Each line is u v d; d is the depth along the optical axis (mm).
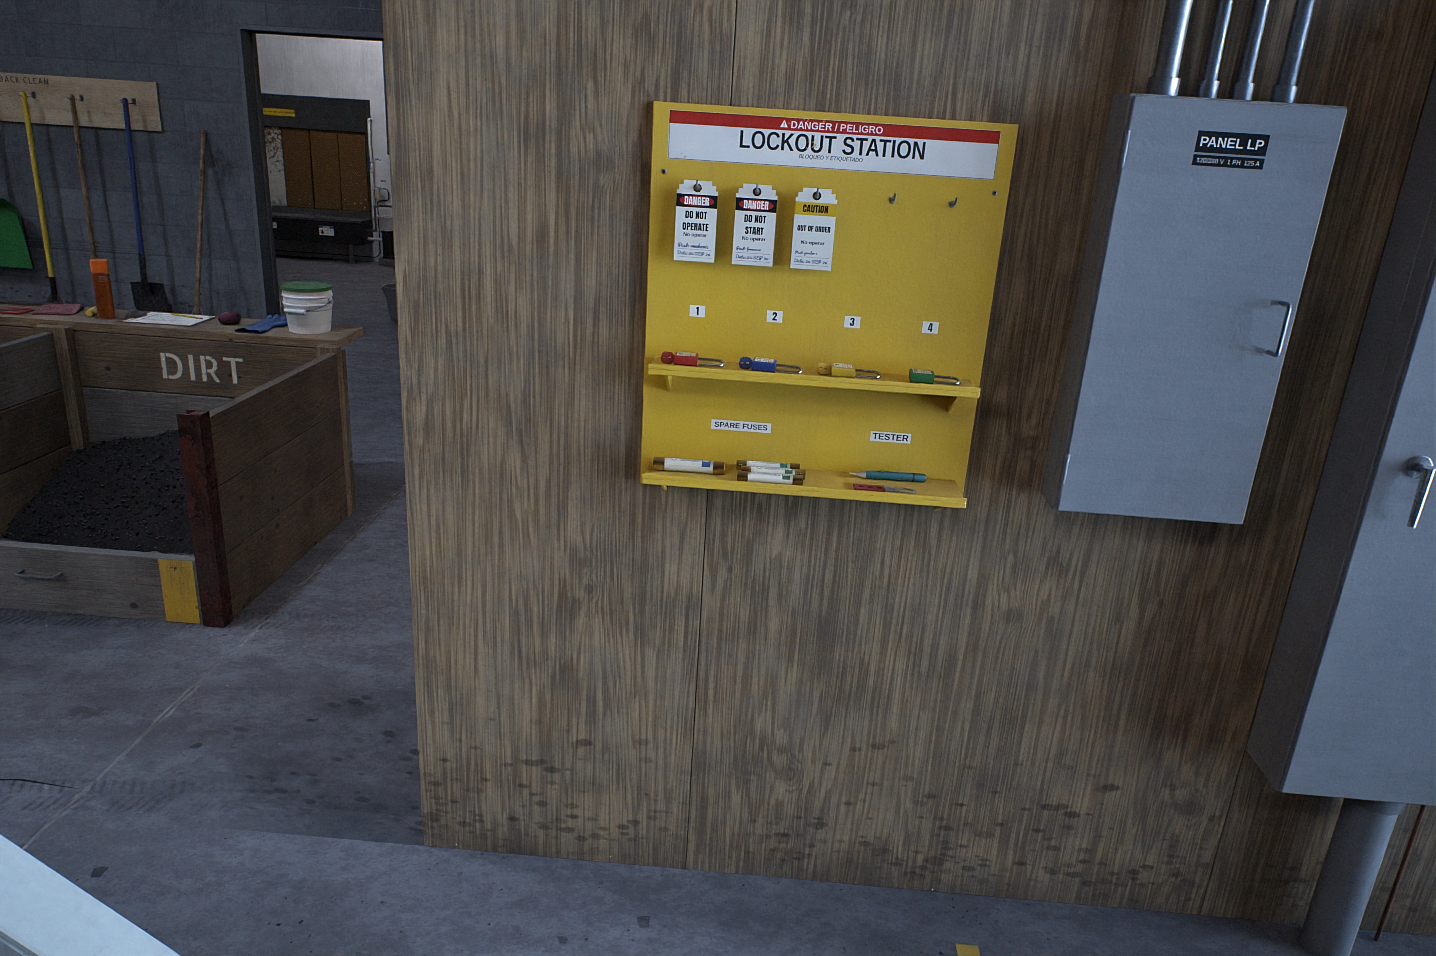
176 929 2140
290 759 2712
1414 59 1740
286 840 2416
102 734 2769
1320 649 1963
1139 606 2112
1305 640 2008
